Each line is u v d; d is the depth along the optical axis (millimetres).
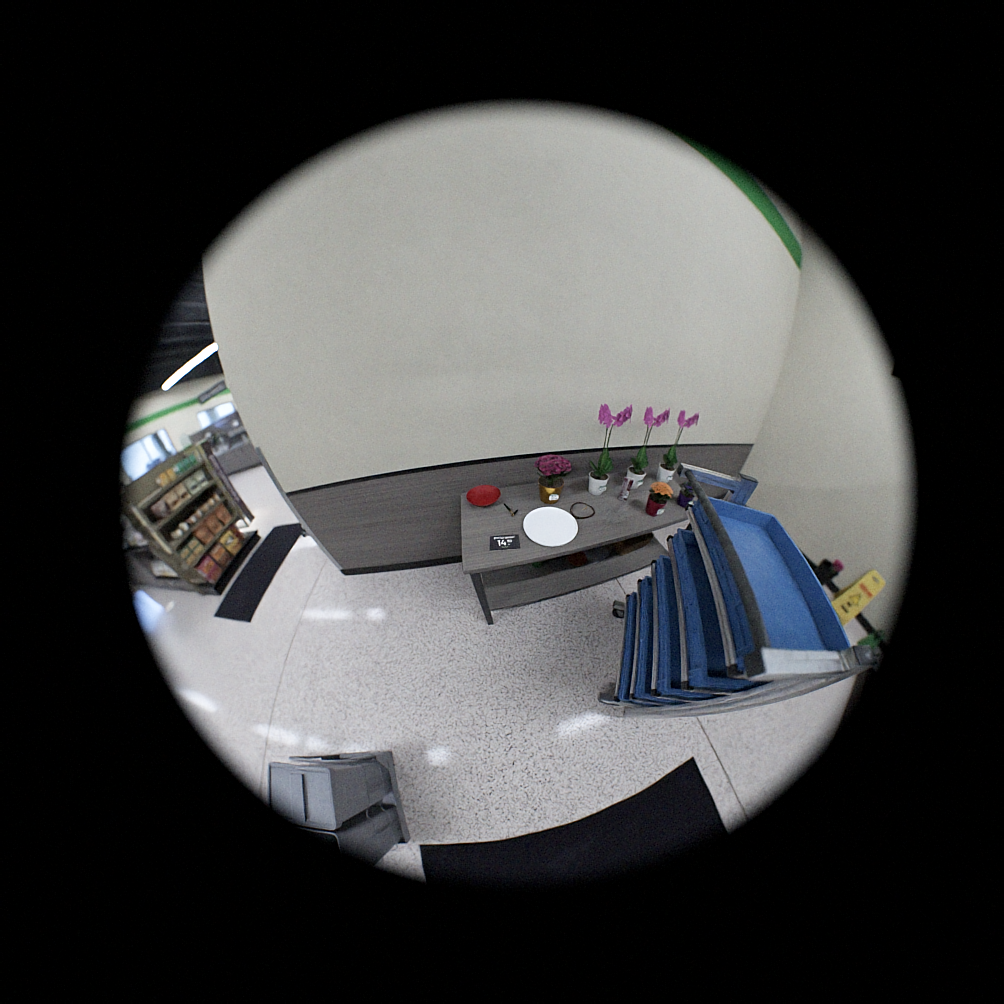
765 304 770
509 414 1066
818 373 819
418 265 545
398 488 1152
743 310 822
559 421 1155
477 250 559
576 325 848
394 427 948
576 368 987
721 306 812
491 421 1066
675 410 1282
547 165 305
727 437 1619
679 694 399
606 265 665
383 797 312
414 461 1086
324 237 320
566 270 671
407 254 501
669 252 606
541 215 486
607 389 1093
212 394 2377
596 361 981
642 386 1120
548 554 855
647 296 778
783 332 935
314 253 347
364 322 623
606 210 470
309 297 460
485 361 878
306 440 822
